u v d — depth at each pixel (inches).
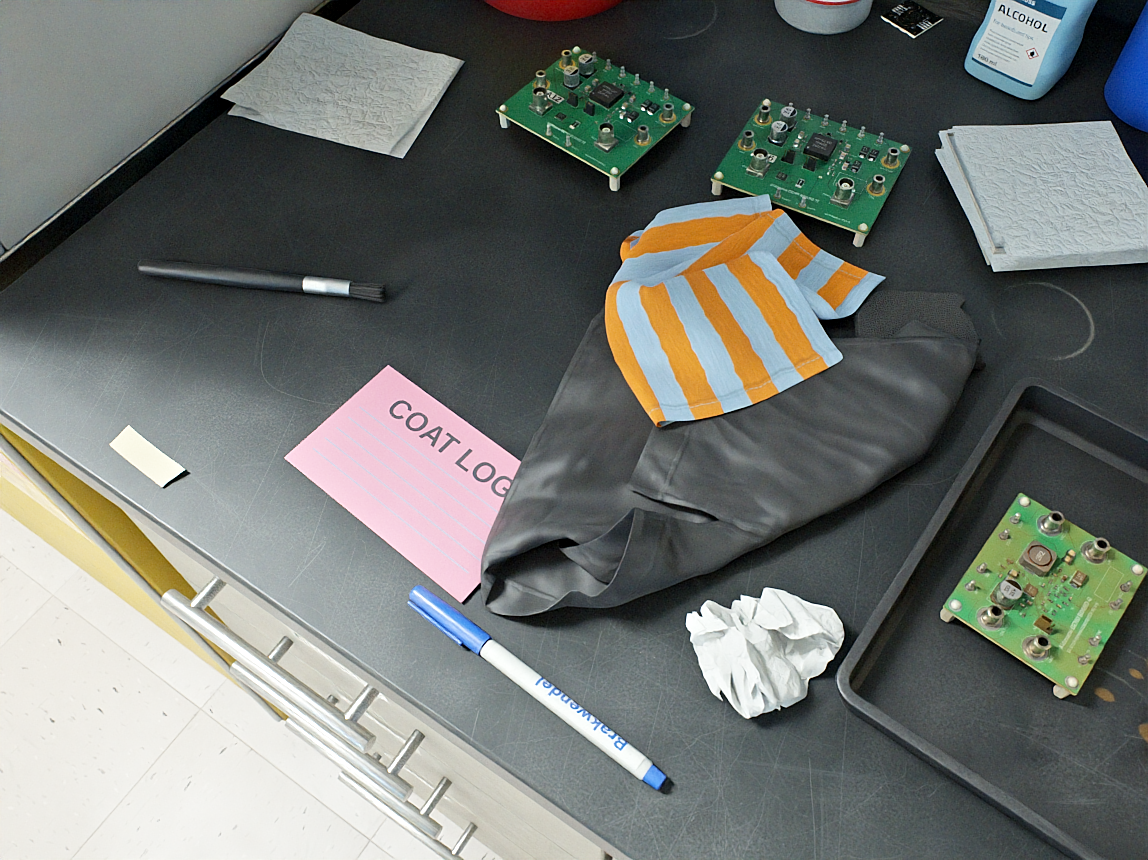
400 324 22.16
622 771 16.90
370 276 22.94
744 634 17.95
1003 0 24.17
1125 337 21.51
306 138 25.47
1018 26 24.38
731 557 18.43
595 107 25.05
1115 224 22.31
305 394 21.21
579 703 17.54
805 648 17.61
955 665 17.63
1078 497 19.35
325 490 19.84
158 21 24.12
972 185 23.28
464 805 36.38
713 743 17.11
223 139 25.52
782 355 21.08
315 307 22.48
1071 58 25.51
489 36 27.50
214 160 25.11
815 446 19.66
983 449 18.97
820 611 17.59
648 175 24.47
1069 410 19.69
